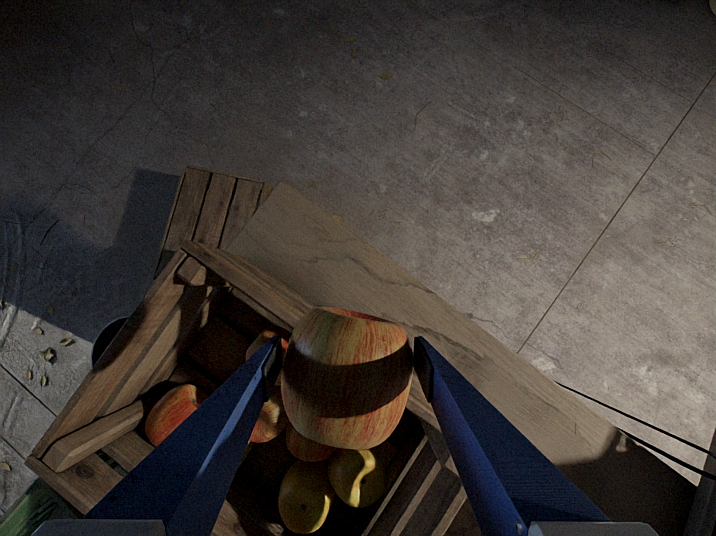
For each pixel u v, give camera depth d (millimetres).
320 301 461
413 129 1296
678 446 1127
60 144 1359
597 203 1231
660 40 1289
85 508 283
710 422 1131
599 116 1267
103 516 65
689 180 1225
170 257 1016
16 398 1251
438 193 1263
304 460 370
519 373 438
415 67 1324
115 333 1056
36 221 1327
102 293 1281
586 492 418
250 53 1365
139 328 308
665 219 1213
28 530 412
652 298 1185
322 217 474
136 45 1394
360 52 1343
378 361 139
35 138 1368
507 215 1242
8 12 1441
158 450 83
